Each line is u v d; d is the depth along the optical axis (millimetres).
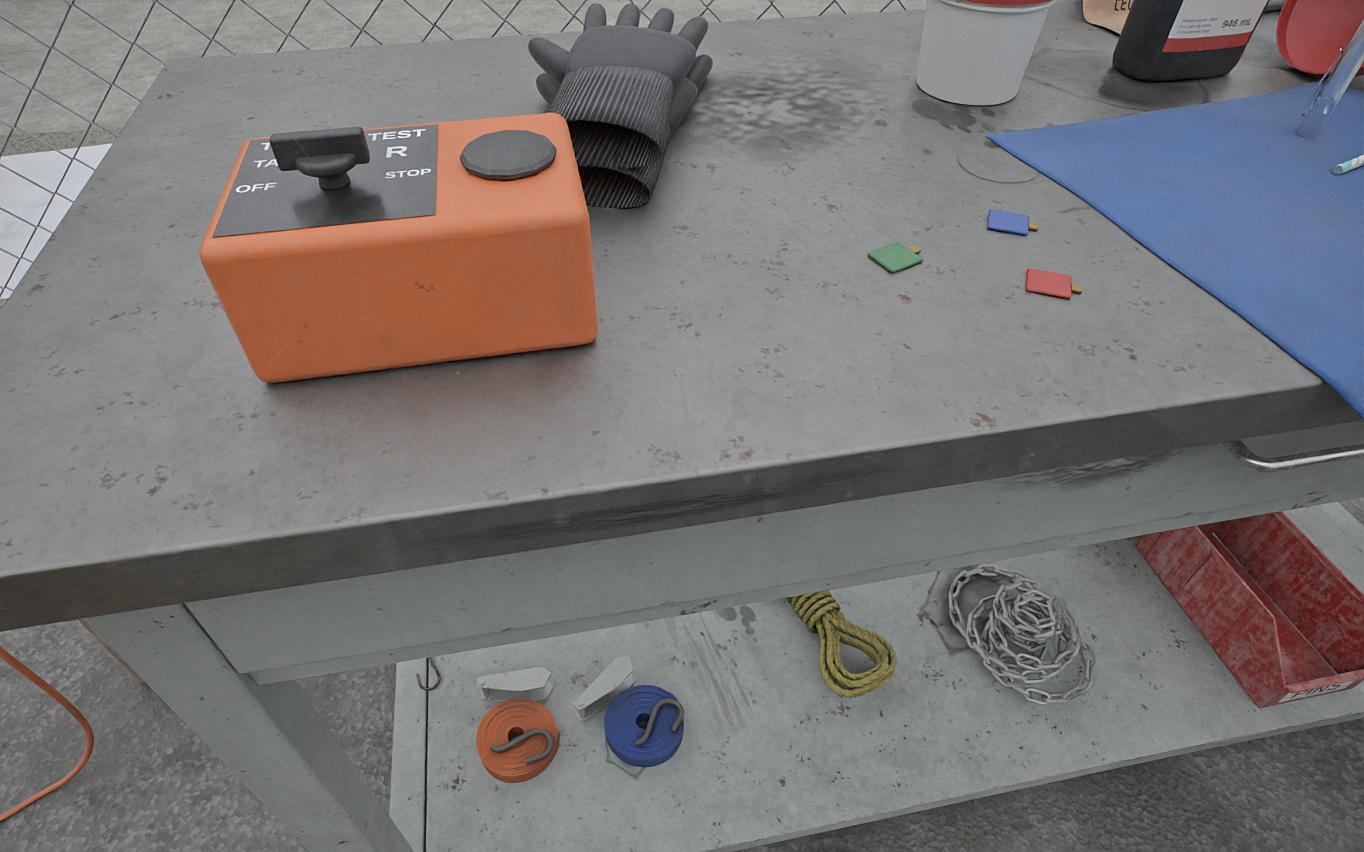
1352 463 589
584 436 394
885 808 969
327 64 733
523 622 523
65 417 402
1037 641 1077
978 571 1196
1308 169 590
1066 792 1143
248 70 723
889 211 547
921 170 589
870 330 454
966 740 1029
